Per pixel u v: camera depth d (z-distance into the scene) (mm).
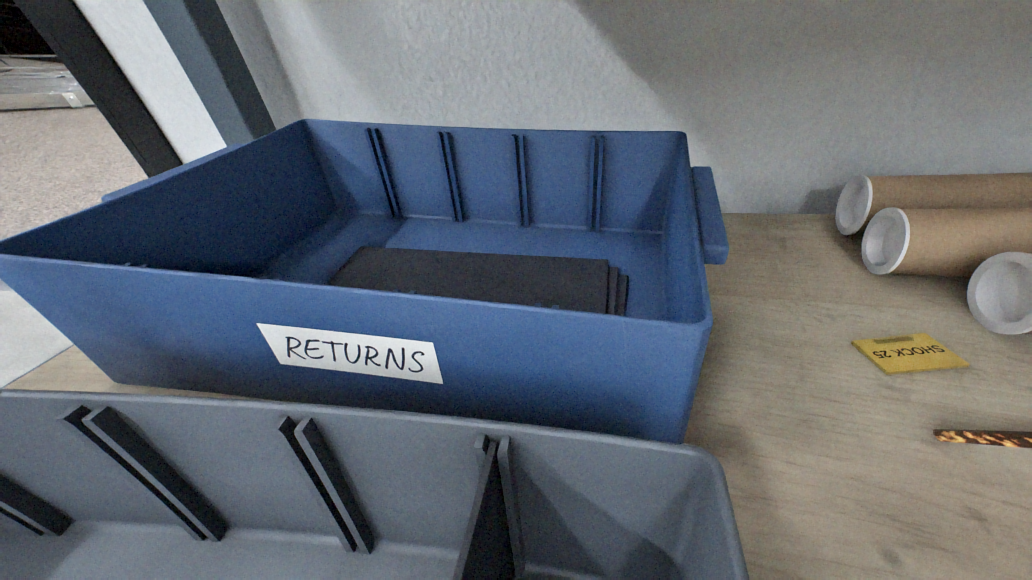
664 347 212
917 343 334
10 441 215
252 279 248
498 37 475
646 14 441
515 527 193
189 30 466
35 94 1735
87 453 216
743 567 127
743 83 461
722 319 365
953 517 246
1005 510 250
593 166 436
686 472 159
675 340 208
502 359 243
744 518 243
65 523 260
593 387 241
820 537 237
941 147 472
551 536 206
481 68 495
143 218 348
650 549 196
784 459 268
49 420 201
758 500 250
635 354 219
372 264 432
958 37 422
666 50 455
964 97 446
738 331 353
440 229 500
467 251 460
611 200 459
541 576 221
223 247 406
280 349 280
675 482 164
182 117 606
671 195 438
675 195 399
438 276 410
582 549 208
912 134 468
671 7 435
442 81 512
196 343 293
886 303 373
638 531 189
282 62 536
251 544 243
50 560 250
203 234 389
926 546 236
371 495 210
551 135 432
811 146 486
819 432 282
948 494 255
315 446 181
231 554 241
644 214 461
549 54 475
